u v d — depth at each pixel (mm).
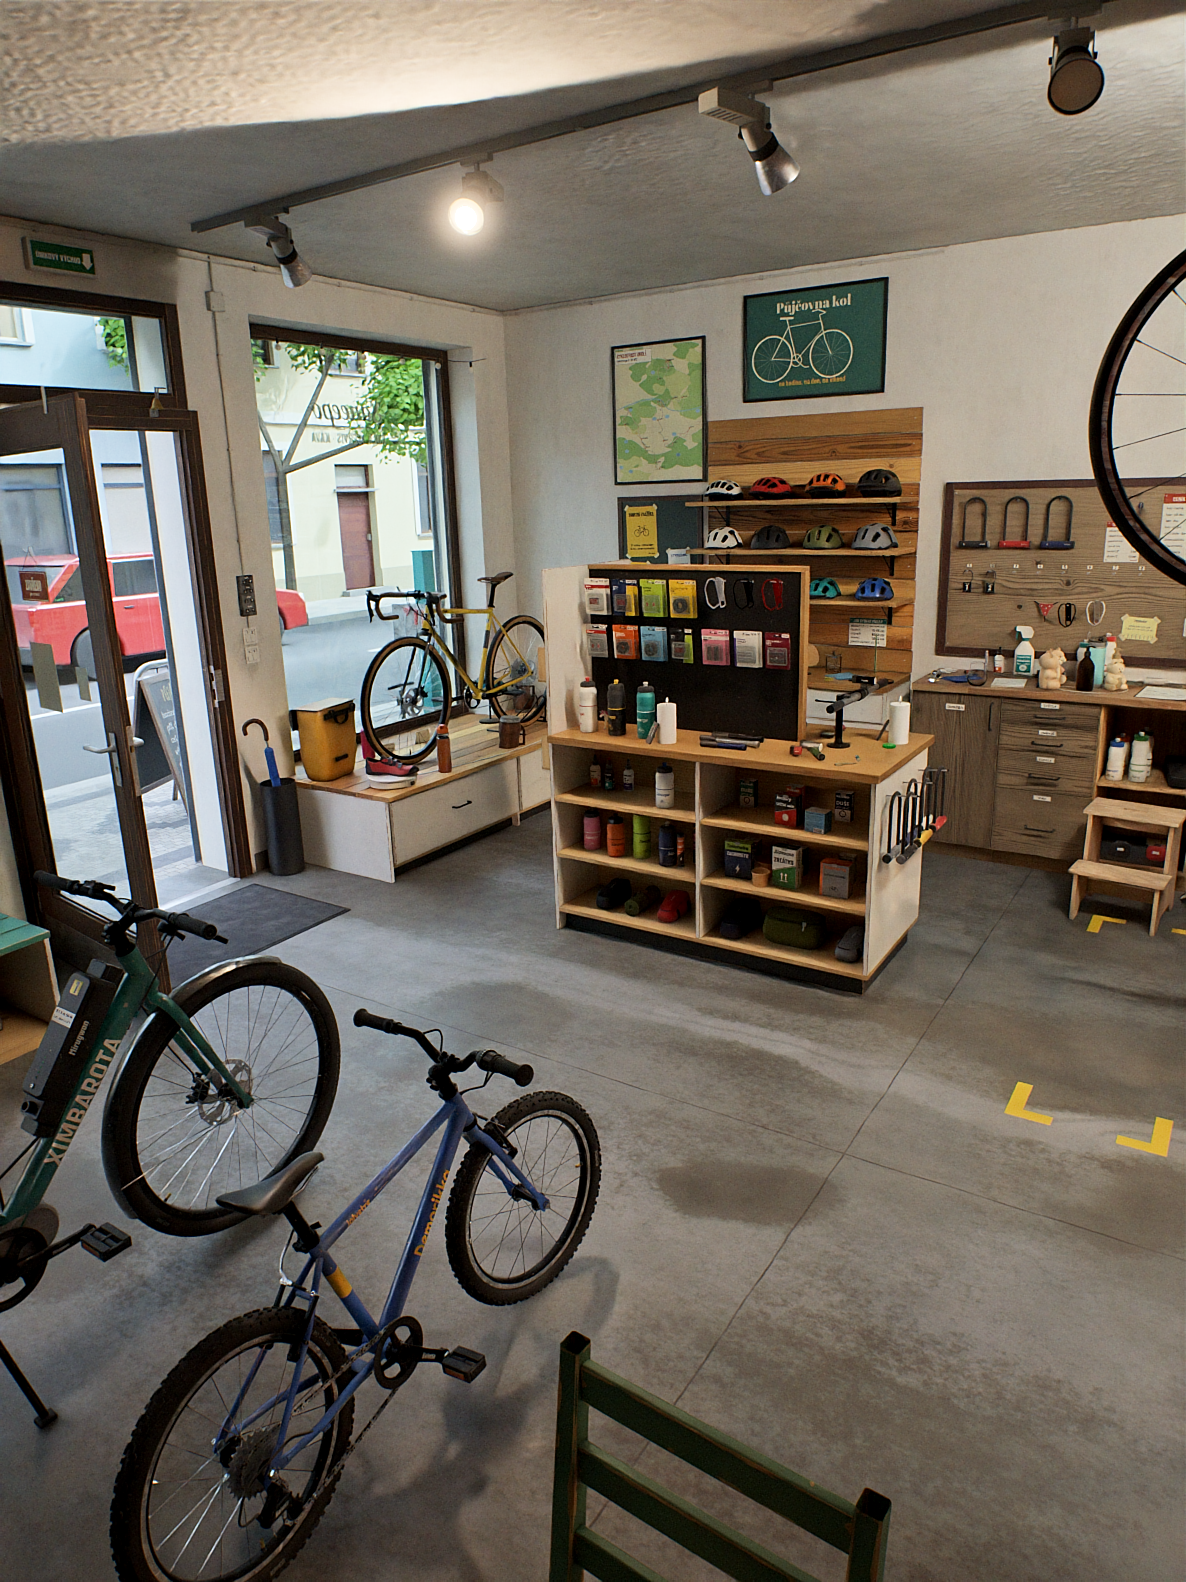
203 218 4117
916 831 3942
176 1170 2969
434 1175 2181
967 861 5225
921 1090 3253
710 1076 3376
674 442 6053
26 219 4009
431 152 3450
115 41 2512
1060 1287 2422
